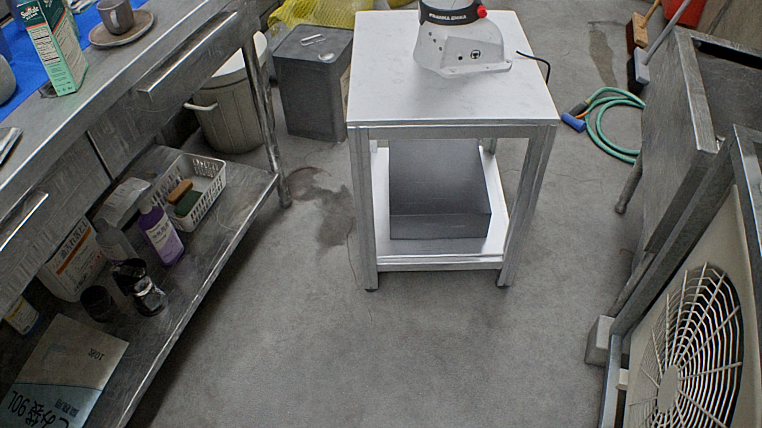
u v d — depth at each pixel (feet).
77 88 2.418
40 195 2.169
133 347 3.689
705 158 2.721
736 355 1.931
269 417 3.883
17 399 3.266
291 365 4.188
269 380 4.097
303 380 4.097
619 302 4.153
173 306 3.940
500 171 5.669
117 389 3.450
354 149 3.297
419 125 3.157
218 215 4.583
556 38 7.673
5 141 2.091
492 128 3.170
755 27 5.024
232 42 3.527
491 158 5.146
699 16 7.327
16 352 3.618
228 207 4.646
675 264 3.026
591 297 4.545
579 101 6.542
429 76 3.415
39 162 2.153
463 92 3.284
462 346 4.272
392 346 4.291
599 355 3.942
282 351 4.275
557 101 6.540
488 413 3.870
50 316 3.861
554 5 8.483
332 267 4.854
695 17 7.370
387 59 3.572
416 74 3.434
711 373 2.092
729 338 2.250
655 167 3.619
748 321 1.904
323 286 4.712
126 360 3.613
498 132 3.195
